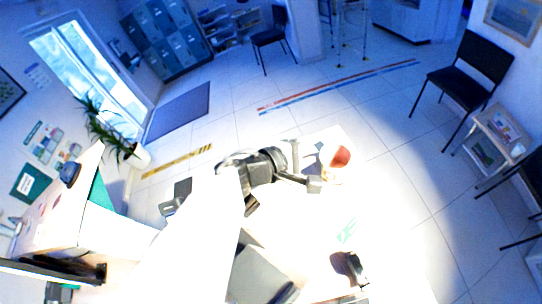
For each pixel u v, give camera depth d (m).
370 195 0.465
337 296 0.341
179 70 3.240
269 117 1.849
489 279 0.526
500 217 0.694
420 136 1.281
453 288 0.621
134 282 0.074
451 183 0.991
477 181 0.911
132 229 0.423
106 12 1.717
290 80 2.157
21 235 0.296
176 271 0.087
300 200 0.513
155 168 1.884
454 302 0.566
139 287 0.071
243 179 0.273
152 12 2.200
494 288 0.474
